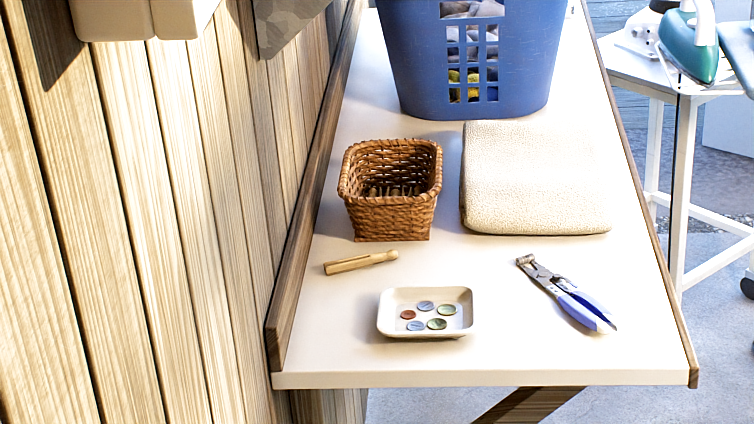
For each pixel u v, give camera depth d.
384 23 1.965
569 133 1.807
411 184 1.803
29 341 0.665
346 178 1.687
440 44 1.941
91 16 0.740
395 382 1.405
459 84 1.989
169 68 0.984
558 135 1.806
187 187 1.032
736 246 2.896
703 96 2.524
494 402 2.721
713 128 3.815
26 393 0.659
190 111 1.052
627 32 2.746
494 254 1.624
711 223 3.042
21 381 0.653
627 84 2.624
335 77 2.077
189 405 1.020
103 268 0.796
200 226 1.077
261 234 1.388
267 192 1.436
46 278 0.692
